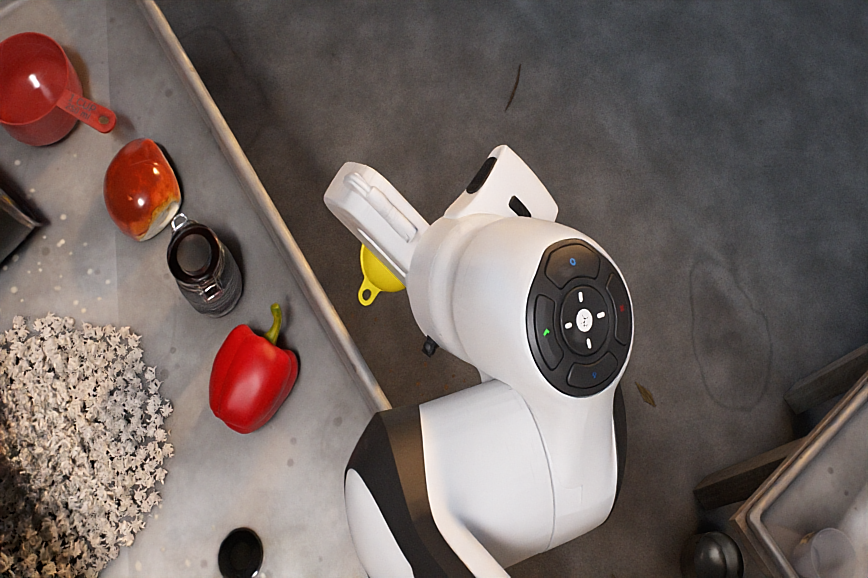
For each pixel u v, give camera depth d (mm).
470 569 365
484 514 419
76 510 724
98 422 763
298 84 1833
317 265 1711
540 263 397
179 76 872
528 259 401
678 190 1816
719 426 1664
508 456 429
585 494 445
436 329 503
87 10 891
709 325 1727
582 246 406
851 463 1122
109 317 793
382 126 1816
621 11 1946
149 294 802
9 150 837
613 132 1849
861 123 1897
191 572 730
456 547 377
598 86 1881
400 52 1874
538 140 1830
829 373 1502
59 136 820
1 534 718
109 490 738
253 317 802
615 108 1867
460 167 1799
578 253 403
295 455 766
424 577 376
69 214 821
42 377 762
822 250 1795
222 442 765
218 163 848
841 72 1935
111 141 847
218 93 1814
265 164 1771
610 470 453
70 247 811
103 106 858
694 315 1732
